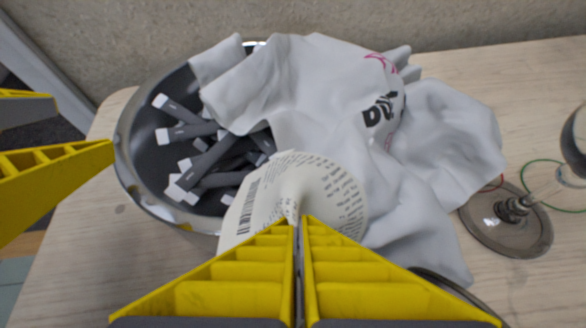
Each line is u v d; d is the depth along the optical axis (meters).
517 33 0.390
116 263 0.228
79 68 0.360
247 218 0.137
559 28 0.390
